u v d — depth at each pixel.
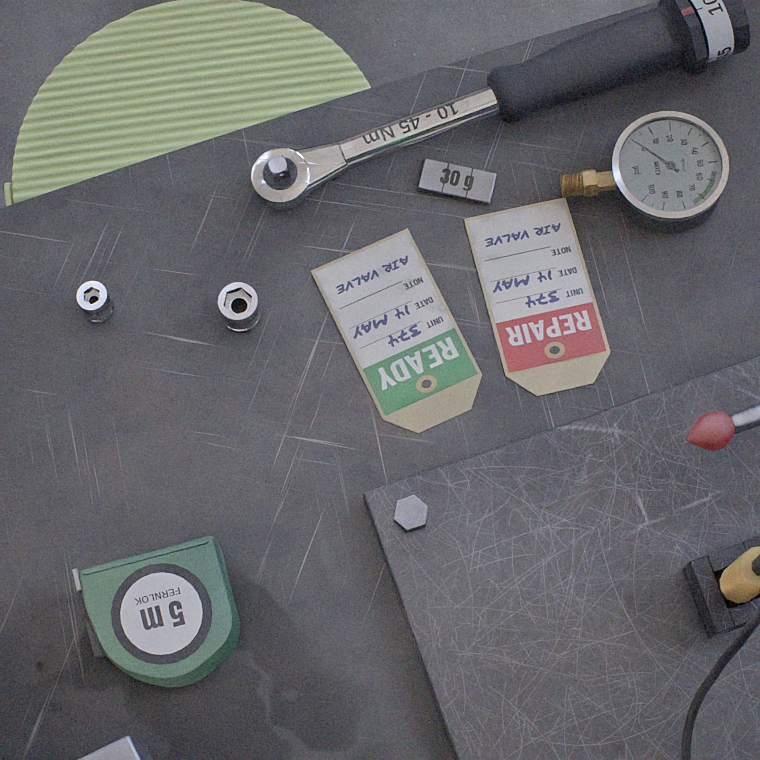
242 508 0.858
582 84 0.895
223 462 0.865
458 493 0.848
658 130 0.892
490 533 0.842
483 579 0.835
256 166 0.895
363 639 0.838
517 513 0.845
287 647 0.837
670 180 0.883
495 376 0.879
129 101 1.432
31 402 0.876
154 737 0.823
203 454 0.867
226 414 0.873
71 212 0.908
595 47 0.893
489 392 0.876
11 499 0.860
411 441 0.868
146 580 0.807
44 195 0.911
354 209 0.907
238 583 0.847
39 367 0.881
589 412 0.873
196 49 1.445
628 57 0.892
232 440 0.869
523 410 0.873
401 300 0.890
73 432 0.871
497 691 0.818
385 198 0.909
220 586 0.808
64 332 0.887
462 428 0.870
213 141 0.920
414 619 0.829
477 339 0.885
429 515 0.844
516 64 0.902
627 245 0.900
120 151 1.417
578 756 0.808
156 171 0.915
